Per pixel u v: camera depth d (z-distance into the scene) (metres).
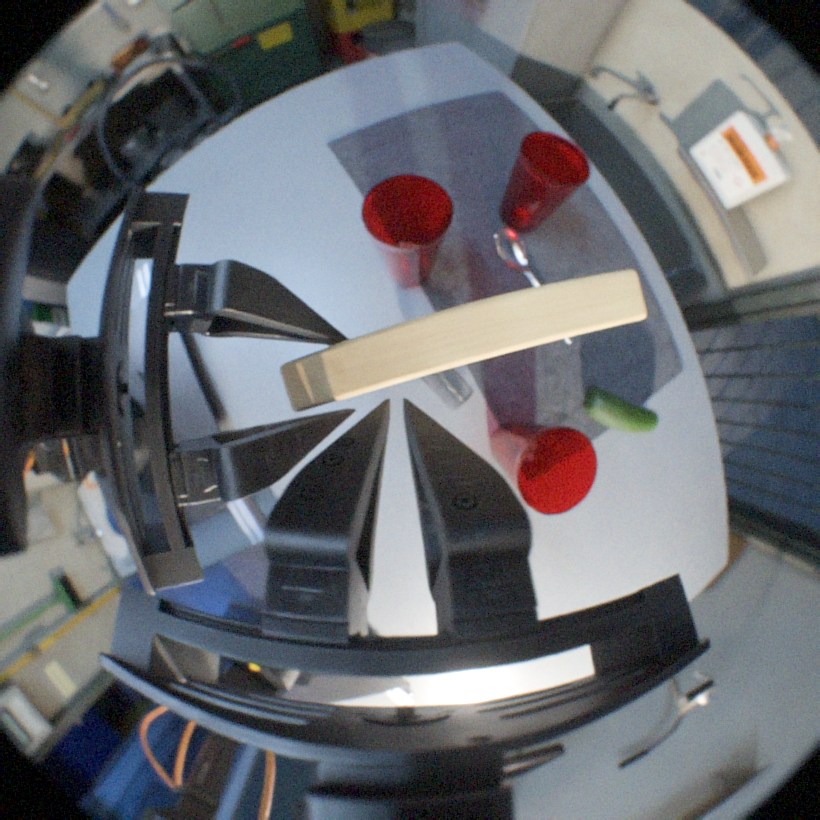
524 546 0.063
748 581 0.716
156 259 0.077
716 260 0.642
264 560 0.410
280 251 0.412
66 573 0.664
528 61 0.490
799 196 0.208
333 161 0.401
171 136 0.938
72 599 0.620
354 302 0.420
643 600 0.056
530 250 0.414
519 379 0.427
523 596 0.058
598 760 0.492
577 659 0.477
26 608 0.350
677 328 0.428
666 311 0.426
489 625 0.055
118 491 0.063
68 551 0.767
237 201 0.402
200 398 0.391
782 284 0.419
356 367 0.144
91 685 0.425
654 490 0.449
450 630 0.057
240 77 0.790
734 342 1.298
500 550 0.063
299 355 0.425
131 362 0.383
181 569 0.085
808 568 0.437
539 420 0.432
